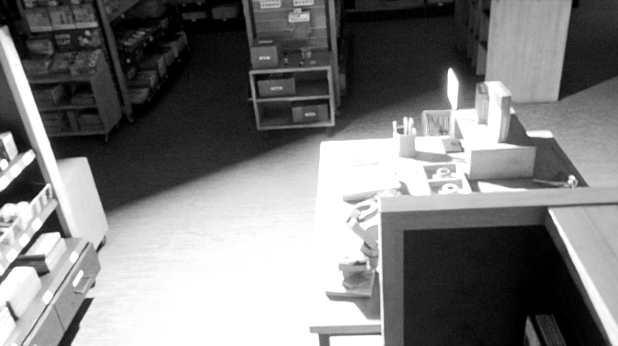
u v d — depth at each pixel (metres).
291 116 4.352
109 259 3.146
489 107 2.160
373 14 6.924
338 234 1.910
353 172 2.170
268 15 4.174
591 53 5.357
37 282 2.403
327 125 4.194
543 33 4.215
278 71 4.001
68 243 2.701
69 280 2.515
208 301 2.778
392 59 5.679
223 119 4.715
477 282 0.918
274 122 4.280
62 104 4.365
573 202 0.836
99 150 4.389
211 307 2.739
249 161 4.024
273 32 4.236
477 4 4.579
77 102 4.303
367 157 2.349
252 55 3.987
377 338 2.160
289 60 4.144
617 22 6.122
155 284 2.925
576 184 1.995
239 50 6.375
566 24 4.174
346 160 2.342
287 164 3.939
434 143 2.426
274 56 3.977
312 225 3.270
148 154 4.257
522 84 4.422
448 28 6.448
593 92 4.571
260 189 3.673
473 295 0.932
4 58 2.301
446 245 0.884
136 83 4.970
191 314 2.708
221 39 6.828
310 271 2.913
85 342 2.604
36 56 4.288
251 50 3.967
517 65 4.347
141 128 4.693
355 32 6.617
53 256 2.545
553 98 4.467
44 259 2.492
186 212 3.504
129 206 3.623
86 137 4.625
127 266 3.077
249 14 4.169
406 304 0.949
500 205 0.844
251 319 2.645
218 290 2.843
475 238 0.874
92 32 4.343
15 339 2.157
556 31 4.203
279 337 2.532
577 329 0.826
